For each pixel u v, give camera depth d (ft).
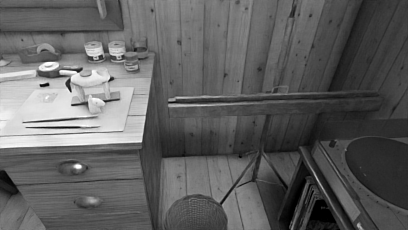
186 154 5.547
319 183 2.546
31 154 2.440
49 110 2.712
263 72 4.428
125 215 3.215
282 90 4.698
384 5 3.396
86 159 2.542
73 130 2.458
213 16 3.767
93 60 3.650
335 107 3.343
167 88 4.470
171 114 3.193
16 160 2.473
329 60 4.389
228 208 4.584
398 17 3.186
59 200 2.916
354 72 4.029
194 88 4.515
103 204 3.032
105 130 2.466
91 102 2.600
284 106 3.262
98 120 2.589
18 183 2.681
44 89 3.068
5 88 3.071
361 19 3.831
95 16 3.578
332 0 3.764
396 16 3.215
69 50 3.908
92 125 2.523
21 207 4.531
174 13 3.695
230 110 3.230
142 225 3.394
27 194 2.804
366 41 3.746
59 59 3.746
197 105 3.147
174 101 3.218
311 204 3.032
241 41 4.044
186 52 4.082
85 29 3.677
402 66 3.154
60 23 3.598
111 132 2.459
